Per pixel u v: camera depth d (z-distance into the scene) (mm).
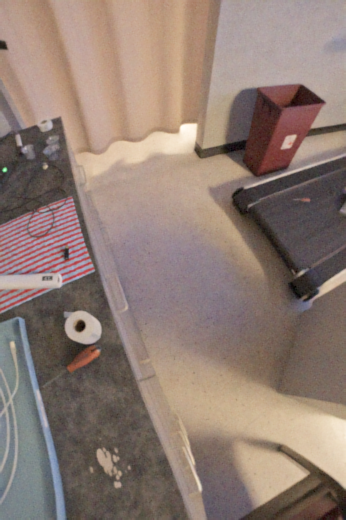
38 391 392
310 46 1299
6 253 526
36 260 518
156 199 1729
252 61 1275
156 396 688
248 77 1372
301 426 1080
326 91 1680
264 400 1151
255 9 1030
